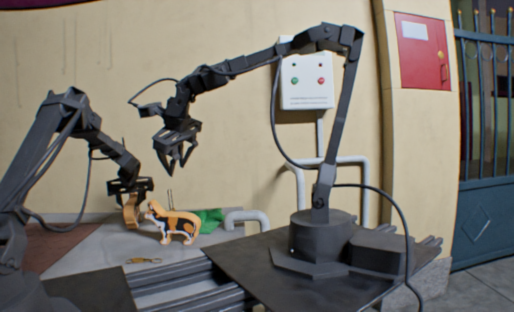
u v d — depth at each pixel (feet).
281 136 3.776
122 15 3.352
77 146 3.509
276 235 2.333
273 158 3.801
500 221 4.502
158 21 3.422
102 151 2.137
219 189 3.781
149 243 2.590
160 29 3.440
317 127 3.774
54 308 1.202
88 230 2.834
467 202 4.337
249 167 3.784
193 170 3.716
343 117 1.743
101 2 3.288
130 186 2.773
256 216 2.907
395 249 1.509
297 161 3.730
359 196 3.991
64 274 1.882
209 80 1.781
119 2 3.320
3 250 0.894
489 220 4.439
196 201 3.770
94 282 1.547
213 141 3.697
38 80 3.322
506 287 3.915
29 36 3.226
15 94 3.304
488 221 4.448
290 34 3.620
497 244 4.567
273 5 3.547
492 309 3.474
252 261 1.890
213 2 3.464
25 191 1.028
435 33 3.520
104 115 3.503
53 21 3.240
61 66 3.340
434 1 3.453
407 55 3.518
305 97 3.497
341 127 1.753
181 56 3.518
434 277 3.973
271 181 3.836
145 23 3.406
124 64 3.448
